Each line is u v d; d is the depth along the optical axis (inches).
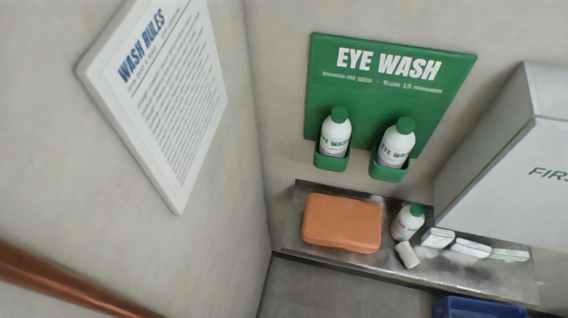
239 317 51.51
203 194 25.43
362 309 75.82
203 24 18.68
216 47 22.67
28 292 10.83
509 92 26.33
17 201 9.84
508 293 41.00
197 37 18.24
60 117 10.83
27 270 9.11
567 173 25.35
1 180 9.23
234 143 31.21
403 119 30.41
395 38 26.10
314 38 27.22
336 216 43.20
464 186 31.38
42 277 9.68
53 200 11.16
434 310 74.33
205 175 25.10
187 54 17.45
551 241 34.26
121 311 14.40
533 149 24.12
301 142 40.38
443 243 42.25
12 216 9.76
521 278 41.90
